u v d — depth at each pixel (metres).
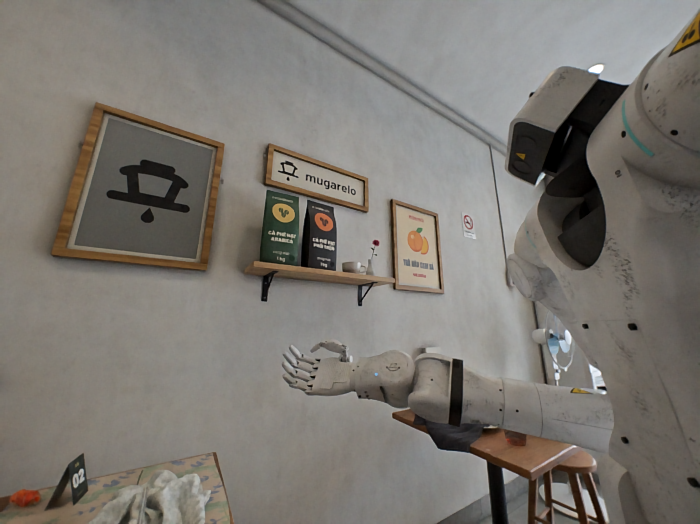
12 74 0.813
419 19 1.509
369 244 1.448
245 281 1.062
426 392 0.444
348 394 1.203
